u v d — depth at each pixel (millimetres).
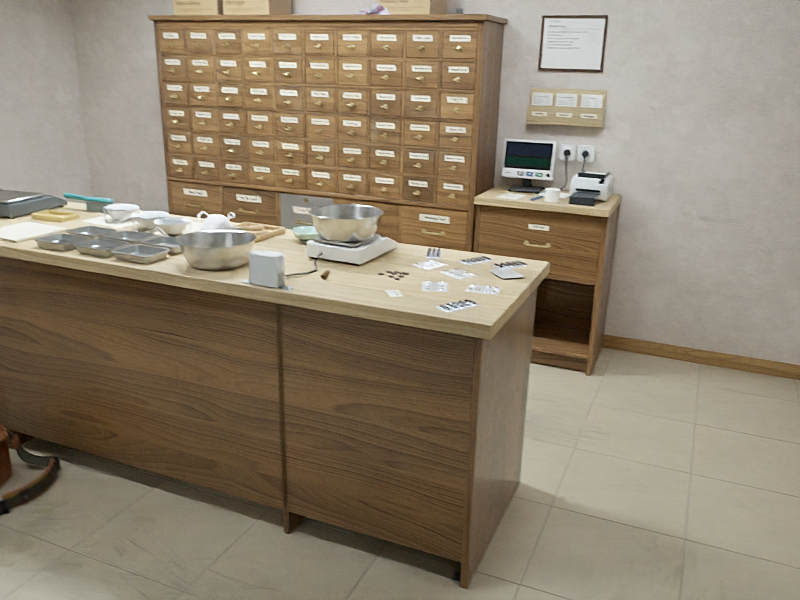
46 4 4665
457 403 1987
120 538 2352
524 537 2403
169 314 2319
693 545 2382
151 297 2329
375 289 2117
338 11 4092
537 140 3747
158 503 2541
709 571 2261
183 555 2279
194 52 4131
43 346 2610
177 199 4486
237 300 2191
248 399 2289
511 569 2250
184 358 2348
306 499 2312
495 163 3975
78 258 2371
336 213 2520
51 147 4861
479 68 3511
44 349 2612
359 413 2130
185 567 2226
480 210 3645
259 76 4008
